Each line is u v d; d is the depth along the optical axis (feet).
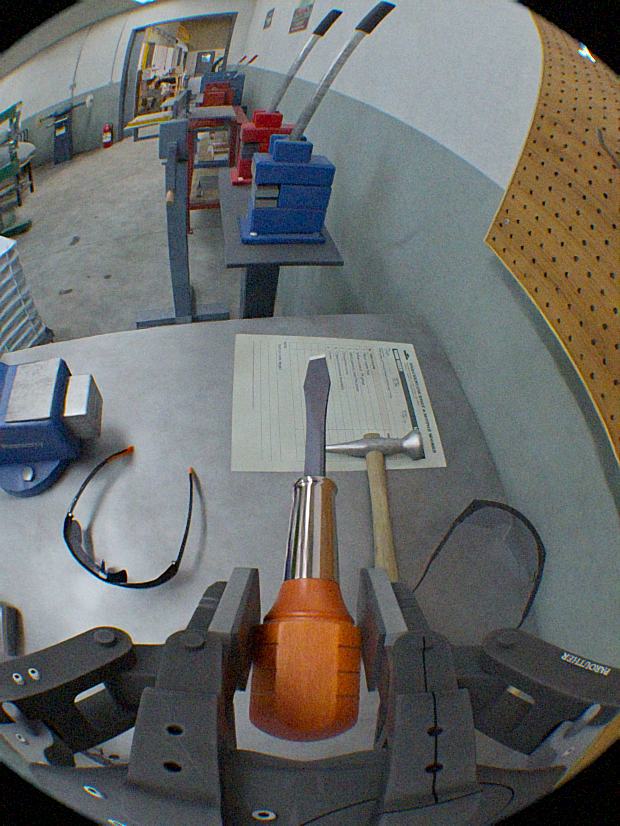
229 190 2.396
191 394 1.594
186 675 0.166
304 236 2.026
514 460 1.502
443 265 1.869
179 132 2.713
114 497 1.293
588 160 0.615
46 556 1.094
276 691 0.233
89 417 1.176
